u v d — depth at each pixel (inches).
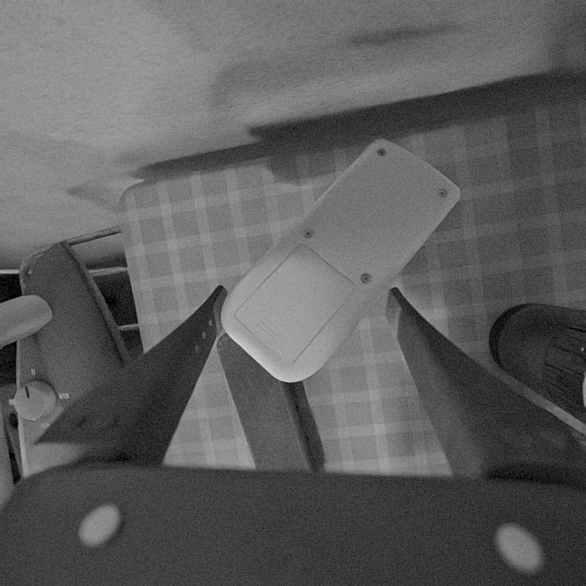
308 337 5.47
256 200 11.74
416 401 11.70
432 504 2.19
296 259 5.92
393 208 6.25
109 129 10.10
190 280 12.23
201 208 11.98
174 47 7.05
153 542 2.02
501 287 11.10
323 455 12.22
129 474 2.43
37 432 11.20
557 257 10.85
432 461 11.81
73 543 2.03
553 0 7.44
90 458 2.98
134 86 8.18
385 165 6.56
